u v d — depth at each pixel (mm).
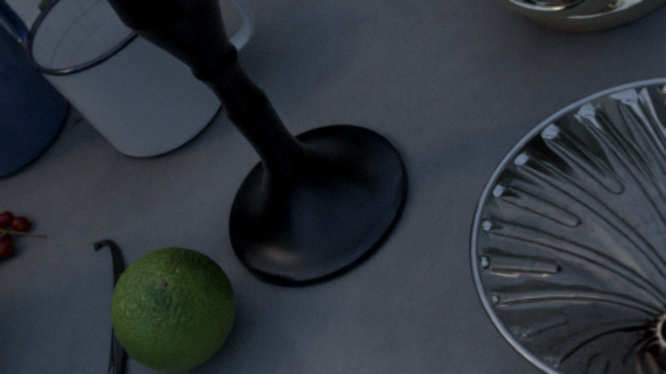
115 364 427
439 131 441
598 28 436
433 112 450
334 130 460
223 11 574
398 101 464
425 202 418
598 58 429
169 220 478
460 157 426
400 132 450
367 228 412
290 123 486
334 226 414
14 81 528
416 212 416
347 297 403
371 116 465
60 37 510
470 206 406
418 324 380
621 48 427
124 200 502
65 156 548
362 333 388
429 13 495
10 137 536
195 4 327
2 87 521
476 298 377
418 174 429
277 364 396
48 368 449
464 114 441
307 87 499
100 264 479
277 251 422
